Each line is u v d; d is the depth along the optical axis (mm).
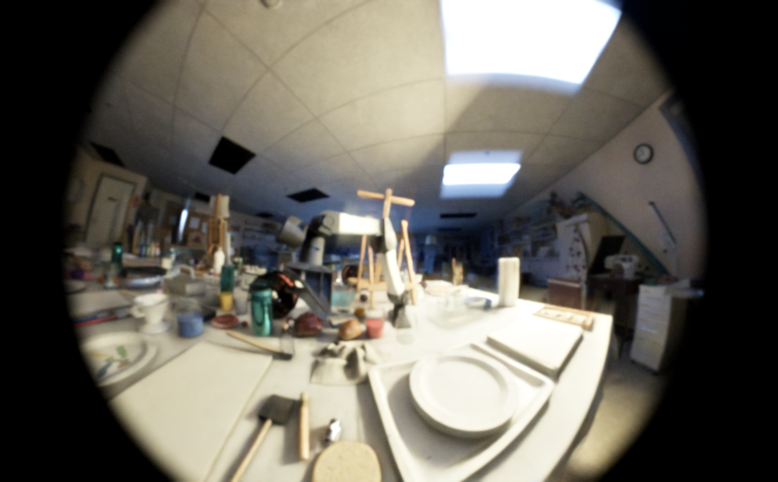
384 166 1988
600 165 672
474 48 443
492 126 1038
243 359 188
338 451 73
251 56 400
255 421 79
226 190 2412
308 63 585
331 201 3476
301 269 241
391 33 440
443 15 298
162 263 408
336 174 2214
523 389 136
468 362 248
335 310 645
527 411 84
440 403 151
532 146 1100
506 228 3407
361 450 79
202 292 403
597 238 741
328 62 607
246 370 164
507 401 111
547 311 420
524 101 669
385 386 216
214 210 875
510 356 250
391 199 1059
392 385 219
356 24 381
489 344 332
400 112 1079
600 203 765
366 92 883
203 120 694
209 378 99
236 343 235
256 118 940
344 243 9512
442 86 776
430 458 65
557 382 111
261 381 160
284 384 176
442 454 68
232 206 3620
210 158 1278
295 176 2203
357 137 1419
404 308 587
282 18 254
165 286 221
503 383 154
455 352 285
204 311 271
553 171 1352
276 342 306
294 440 75
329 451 71
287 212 4497
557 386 103
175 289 287
